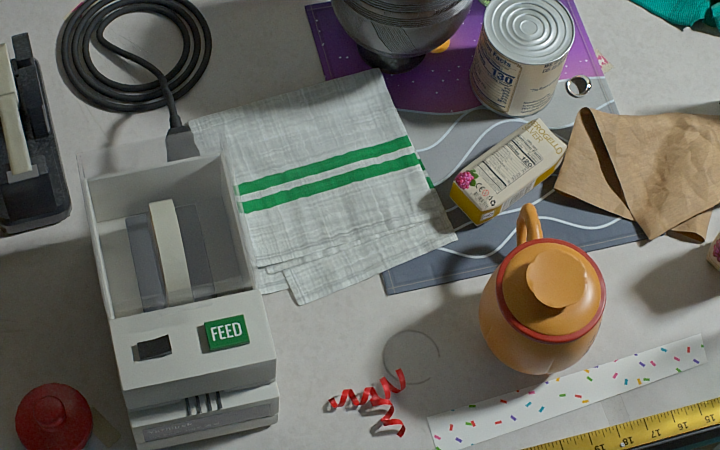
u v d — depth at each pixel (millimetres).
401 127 1182
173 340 964
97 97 1181
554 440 1076
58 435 1031
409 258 1134
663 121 1201
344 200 1153
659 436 1082
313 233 1138
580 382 1099
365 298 1120
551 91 1191
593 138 1180
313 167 1166
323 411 1074
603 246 1155
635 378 1103
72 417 1039
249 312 978
